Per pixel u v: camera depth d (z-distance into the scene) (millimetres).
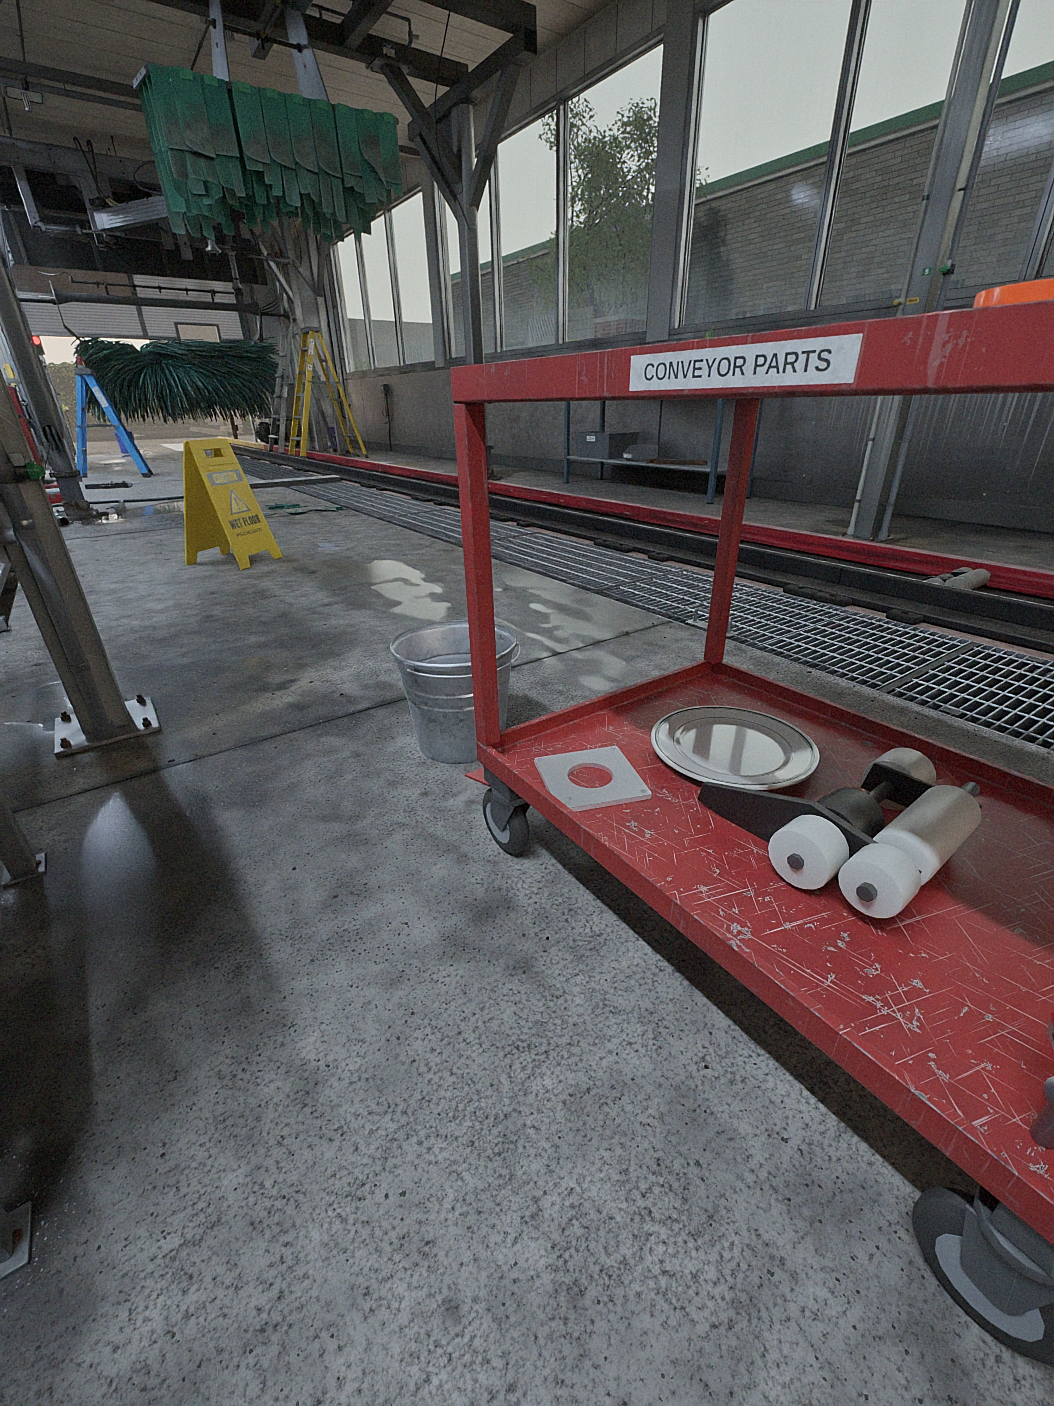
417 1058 740
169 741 1457
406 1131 666
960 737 1413
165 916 954
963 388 327
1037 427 3431
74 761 1381
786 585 2539
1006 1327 491
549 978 840
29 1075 729
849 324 363
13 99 6153
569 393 578
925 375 338
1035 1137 466
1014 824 815
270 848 1098
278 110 4032
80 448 6787
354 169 4392
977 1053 532
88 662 1375
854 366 366
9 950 899
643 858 766
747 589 2543
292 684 1746
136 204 6790
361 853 1081
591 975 843
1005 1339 496
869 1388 488
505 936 908
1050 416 3372
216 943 905
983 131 2540
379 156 4445
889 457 3154
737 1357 505
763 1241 574
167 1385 496
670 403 5451
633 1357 506
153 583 2786
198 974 856
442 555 3207
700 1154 641
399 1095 701
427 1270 559
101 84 5404
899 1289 542
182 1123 677
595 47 5071
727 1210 596
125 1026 785
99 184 7037
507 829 1028
